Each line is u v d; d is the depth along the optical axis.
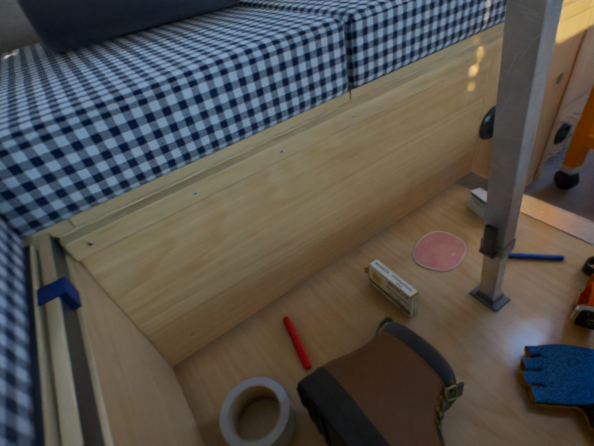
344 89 0.540
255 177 0.539
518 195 0.431
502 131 0.373
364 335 0.626
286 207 0.608
